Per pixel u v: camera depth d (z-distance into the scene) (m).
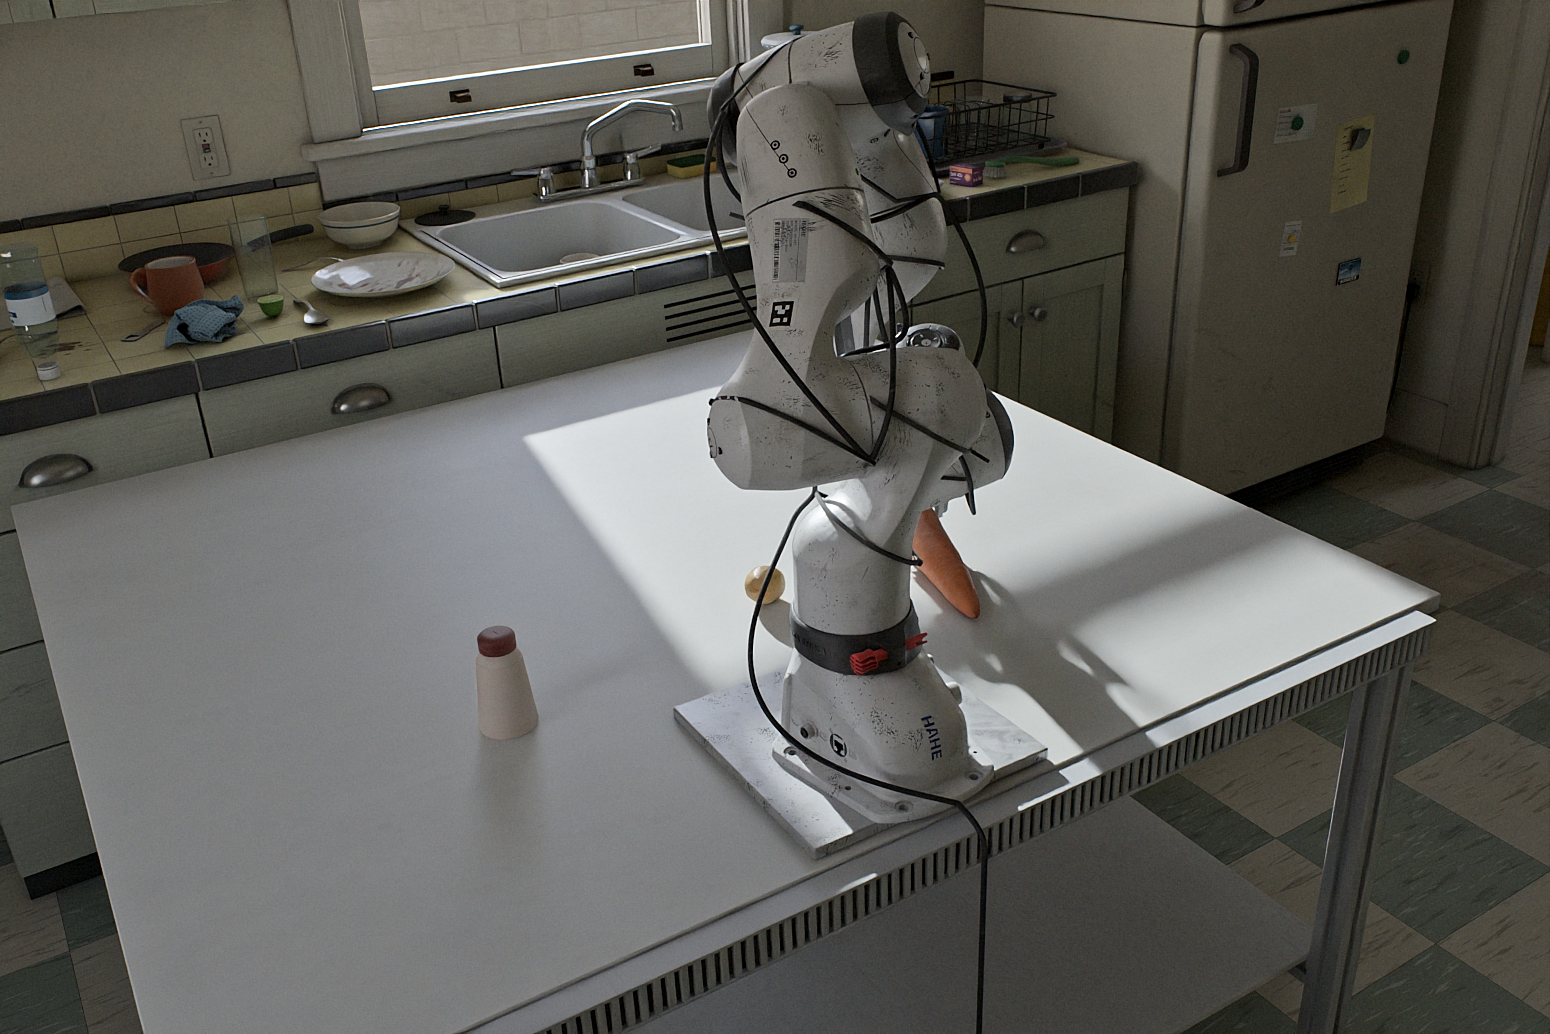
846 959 1.884
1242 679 1.454
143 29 2.529
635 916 1.181
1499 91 3.348
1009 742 1.354
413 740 1.430
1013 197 2.882
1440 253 3.591
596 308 2.497
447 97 2.910
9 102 2.460
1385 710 1.639
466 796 1.342
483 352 2.414
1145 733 1.383
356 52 2.783
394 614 1.667
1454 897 2.259
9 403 2.029
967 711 1.405
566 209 2.916
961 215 2.828
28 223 2.528
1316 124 3.055
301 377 2.263
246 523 1.914
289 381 2.255
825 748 1.320
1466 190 3.486
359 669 1.559
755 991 1.840
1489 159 3.414
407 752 1.412
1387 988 2.095
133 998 2.203
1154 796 2.526
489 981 1.122
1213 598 1.605
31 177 2.520
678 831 1.279
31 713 2.229
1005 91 3.400
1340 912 1.783
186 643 1.630
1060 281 3.069
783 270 1.204
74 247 2.585
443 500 1.949
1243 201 3.021
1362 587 1.610
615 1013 1.114
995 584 1.659
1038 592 1.637
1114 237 3.107
